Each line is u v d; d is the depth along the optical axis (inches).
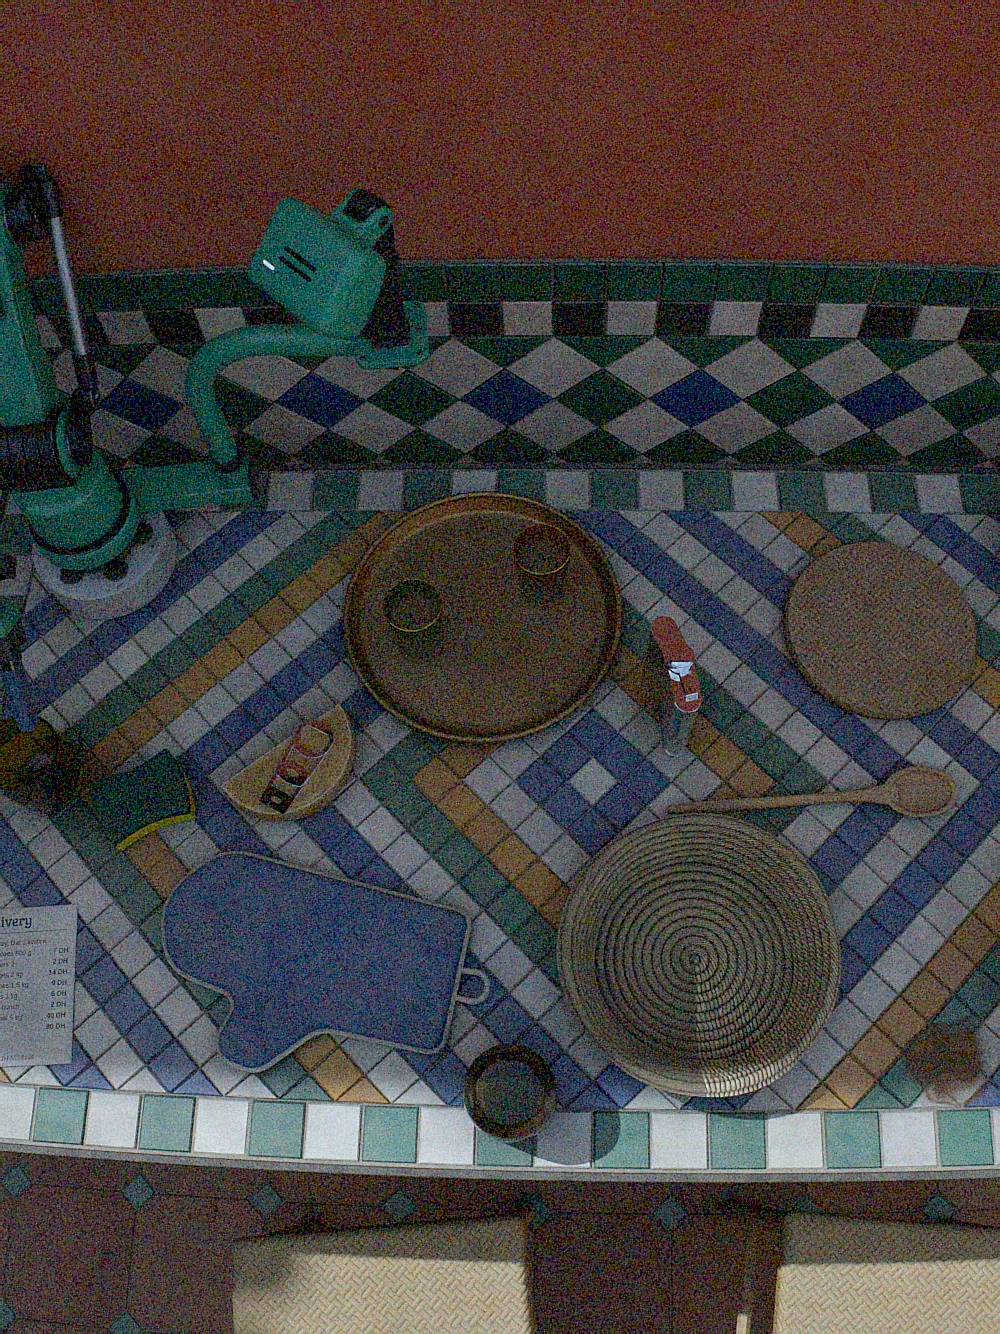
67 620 46.58
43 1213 64.69
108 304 42.44
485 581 46.29
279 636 45.87
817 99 33.50
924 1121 37.57
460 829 42.47
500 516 47.45
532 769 43.18
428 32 31.88
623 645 45.08
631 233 39.05
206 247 40.04
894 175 36.04
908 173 35.92
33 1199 65.02
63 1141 38.47
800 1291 46.28
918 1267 46.36
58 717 44.87
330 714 43.15
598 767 43.10
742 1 30.55
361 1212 64.23
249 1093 38.92
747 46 31.92
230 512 48.26
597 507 47.58
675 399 47.10
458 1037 39.42
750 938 39.91
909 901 40.57
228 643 45.85
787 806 41.84
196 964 39.91
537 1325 61.43
